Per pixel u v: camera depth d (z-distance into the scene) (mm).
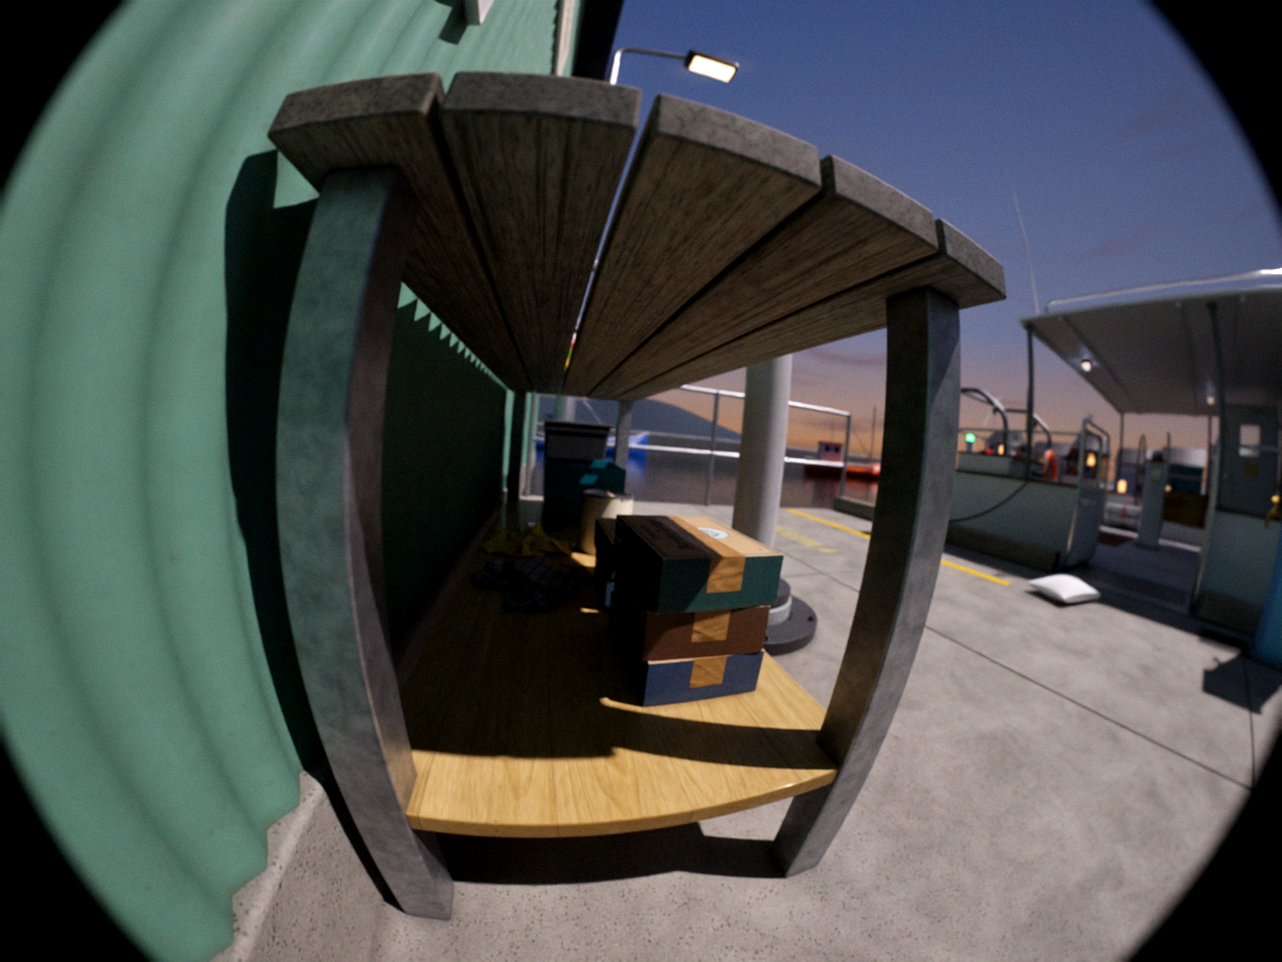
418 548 666
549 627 652
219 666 153
